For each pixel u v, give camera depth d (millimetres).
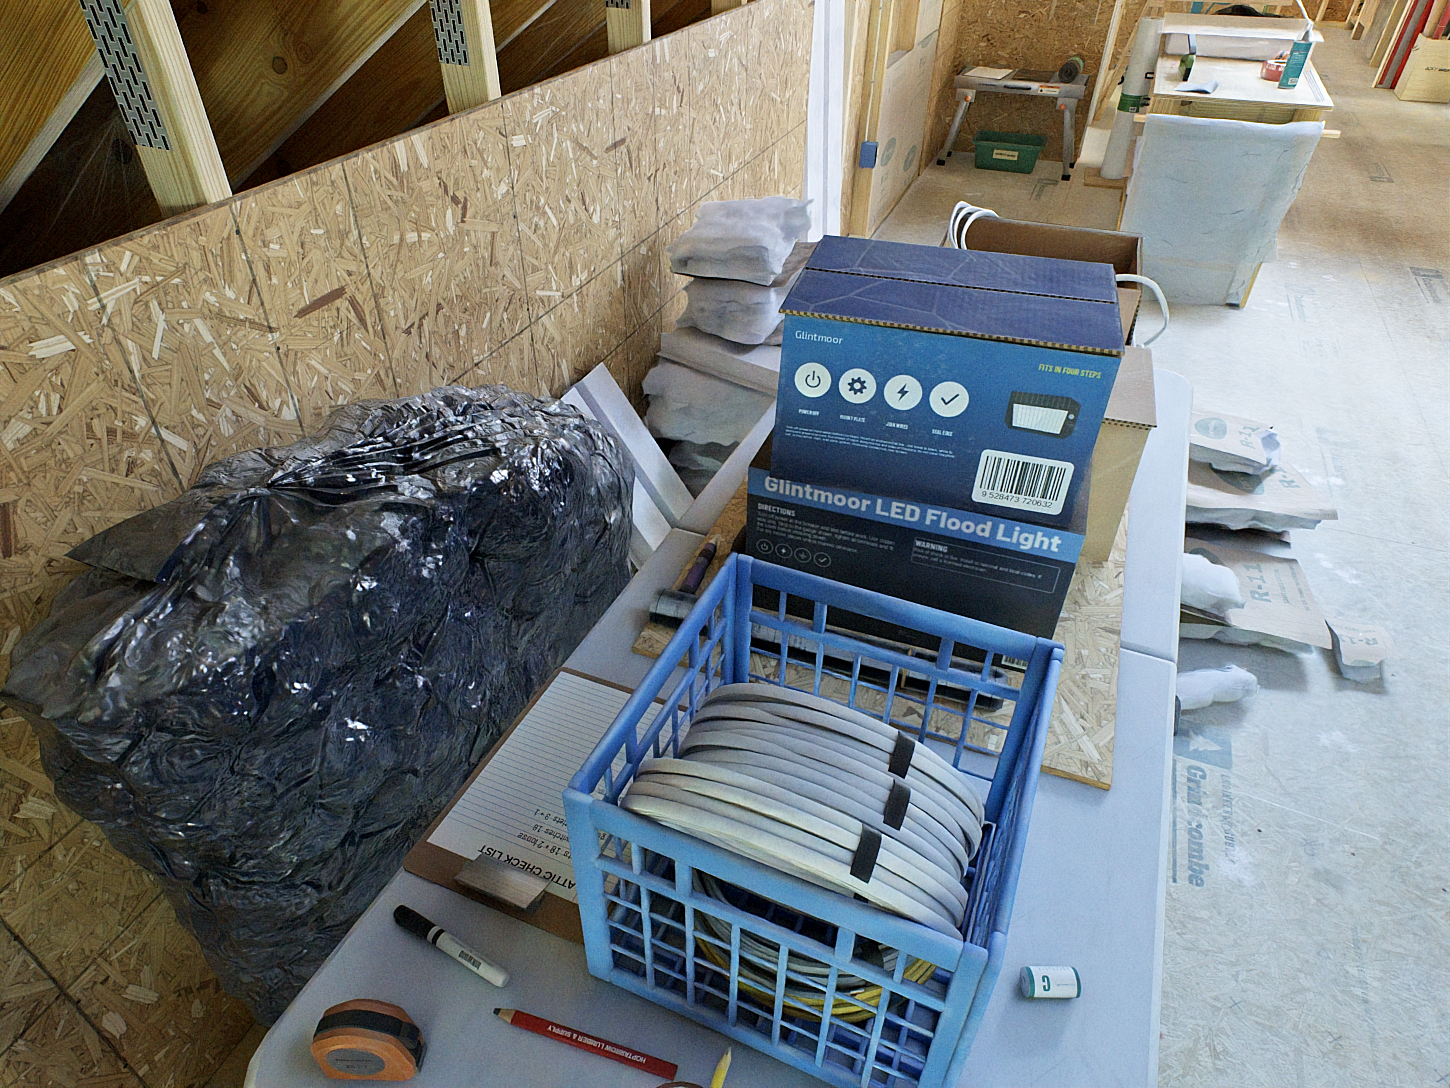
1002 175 5494
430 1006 843
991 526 1060
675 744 905
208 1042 1457
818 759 675
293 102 1713
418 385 1546
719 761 707
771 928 681
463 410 1313
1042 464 999
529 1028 822
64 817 1121
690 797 641
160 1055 1368
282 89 1706
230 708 866
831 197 3685
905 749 700
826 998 705
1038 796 1034
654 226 2250
